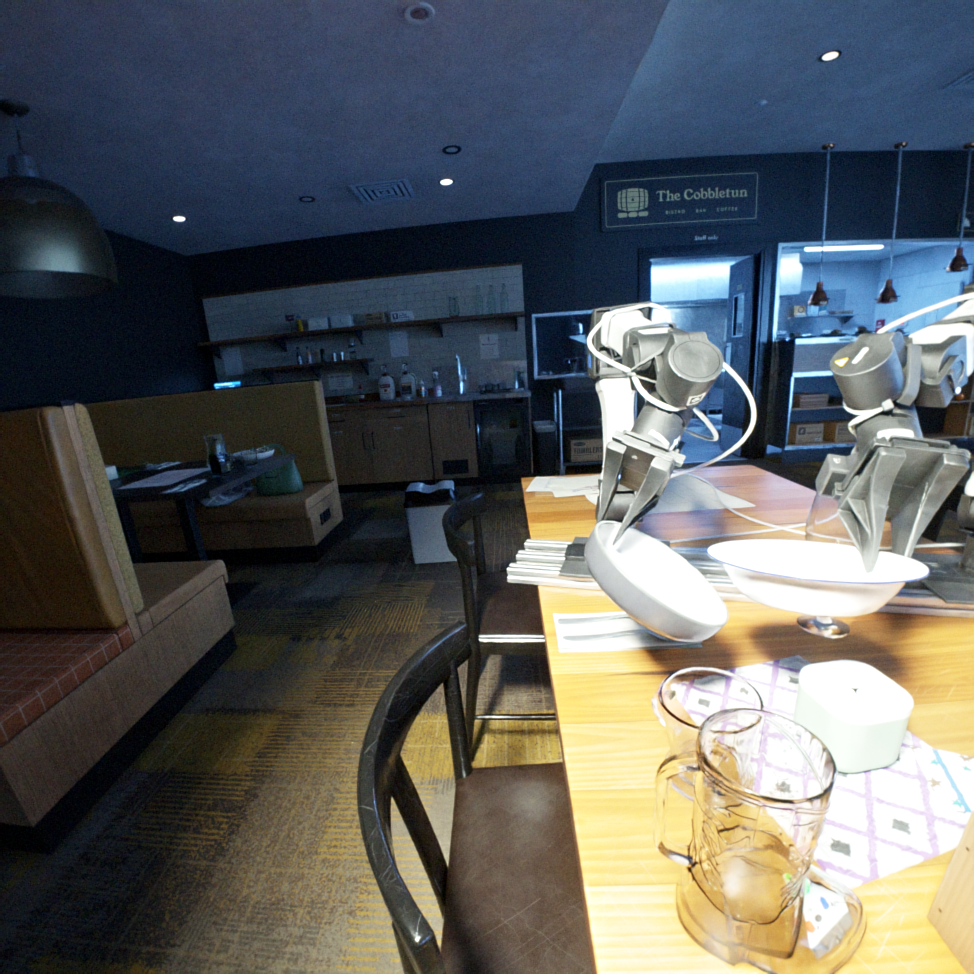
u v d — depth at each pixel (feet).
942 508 4.315
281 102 7.409
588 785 1.509
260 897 3.397
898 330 14.361
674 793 1.449
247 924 3.203
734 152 13.631
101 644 4.481
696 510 4.105
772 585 1.317
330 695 5.740
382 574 9.195
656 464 1.616
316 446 10.762
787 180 13.913
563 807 2.401
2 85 5.818
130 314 12.969
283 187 10.900
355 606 7.979
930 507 1.368
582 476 5.617
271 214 12.613
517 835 2.267
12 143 7.291
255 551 10.082
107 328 12.133
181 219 12.125
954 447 1.353
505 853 2.181
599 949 1.049
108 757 4.473
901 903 1.055
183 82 6.525
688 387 1.604
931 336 1.651
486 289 15.353
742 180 13.946
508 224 14.772
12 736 3.502
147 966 2.918
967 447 14.978
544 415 16.472
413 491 9.140
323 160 9.723
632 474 1.830
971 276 20.899
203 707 5.630
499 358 15.970
